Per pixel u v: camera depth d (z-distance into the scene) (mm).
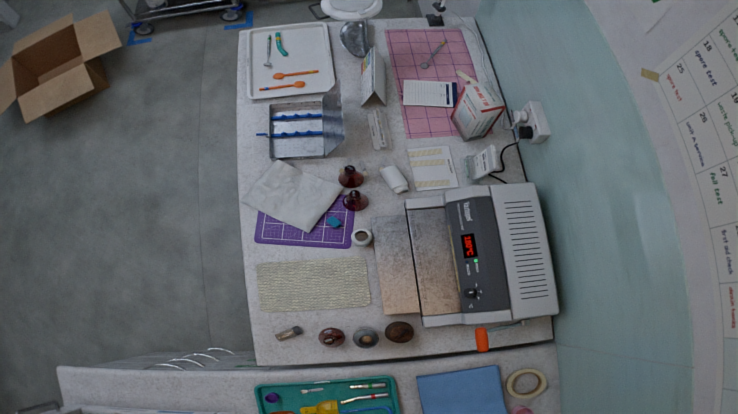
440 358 1172
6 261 2086
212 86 2348
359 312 1193
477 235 1102
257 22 2467
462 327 1182
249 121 1333
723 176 516
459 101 1201
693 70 527
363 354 1163
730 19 412
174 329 2017
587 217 950
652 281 712
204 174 2216
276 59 1388
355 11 1162
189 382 1135
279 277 1212
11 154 2254
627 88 707
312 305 1194
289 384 1119
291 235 1243
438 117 1337
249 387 1135
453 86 1356
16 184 2204
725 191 516
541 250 1086
